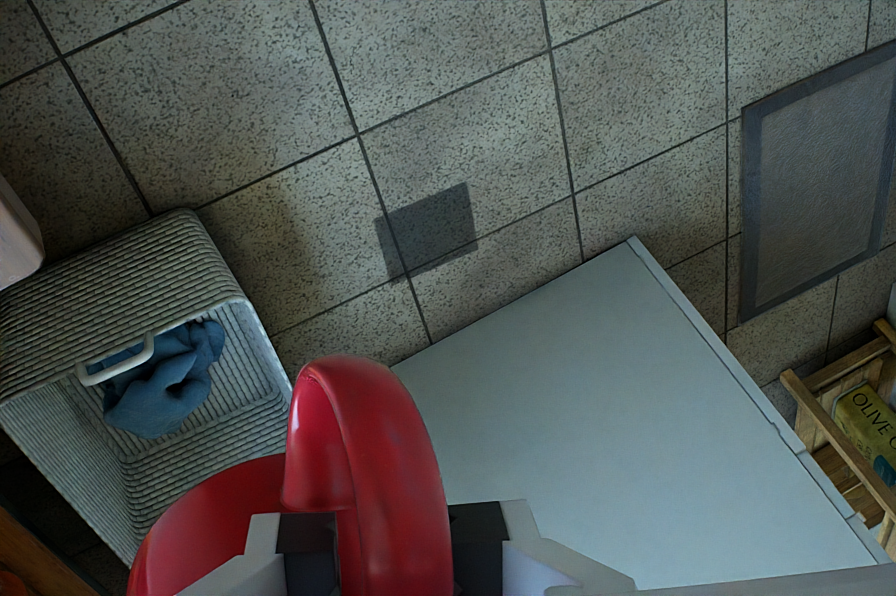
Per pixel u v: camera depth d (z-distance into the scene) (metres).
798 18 1.625
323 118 1.386
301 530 0.171
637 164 1.711
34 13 1.116
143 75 1.229
